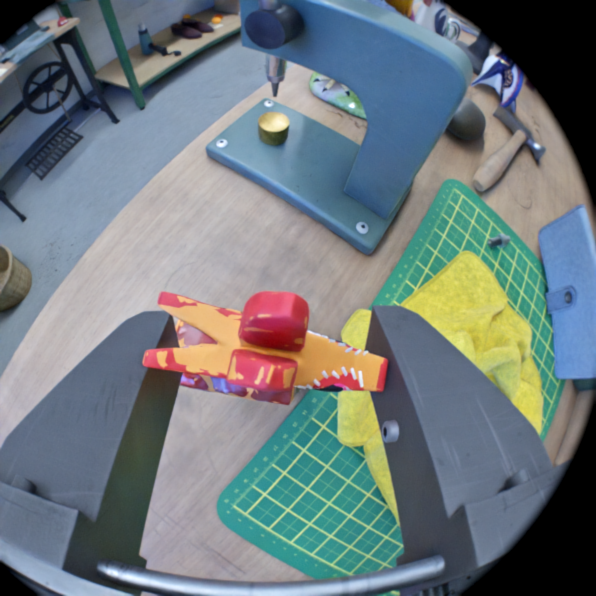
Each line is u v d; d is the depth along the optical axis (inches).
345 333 10.31
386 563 8.24
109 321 11.05
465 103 10.89
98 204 53.27
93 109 61.19
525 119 14.33
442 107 5.51
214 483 9.55
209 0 62.29
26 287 48.32
